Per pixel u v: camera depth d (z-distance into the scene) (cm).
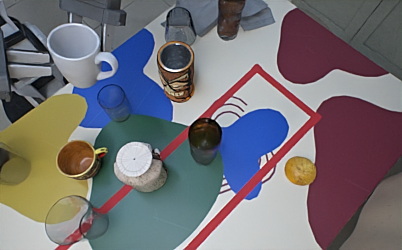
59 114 81.8
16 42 92.0
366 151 78.8
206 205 73.5
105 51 57.3
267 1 96.6
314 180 75.9
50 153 77.9
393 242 53.9
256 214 72.8
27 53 51.9
